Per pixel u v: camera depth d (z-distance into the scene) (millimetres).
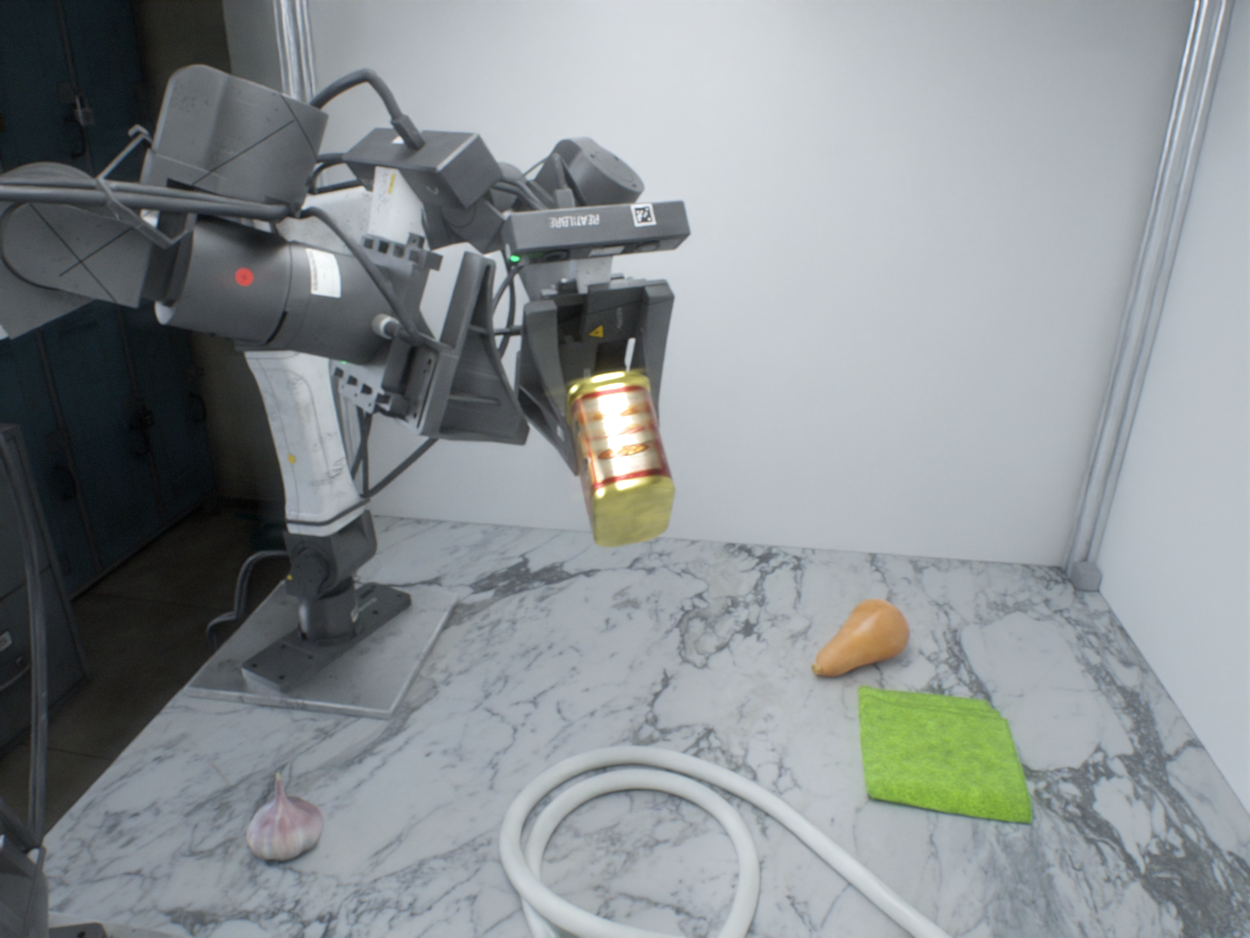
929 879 684
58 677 2004
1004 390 1064
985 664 949
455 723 849
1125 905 659
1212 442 851
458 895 665
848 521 1163
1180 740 835
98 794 748
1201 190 897
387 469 1224
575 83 987
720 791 772
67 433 2225
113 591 2495
